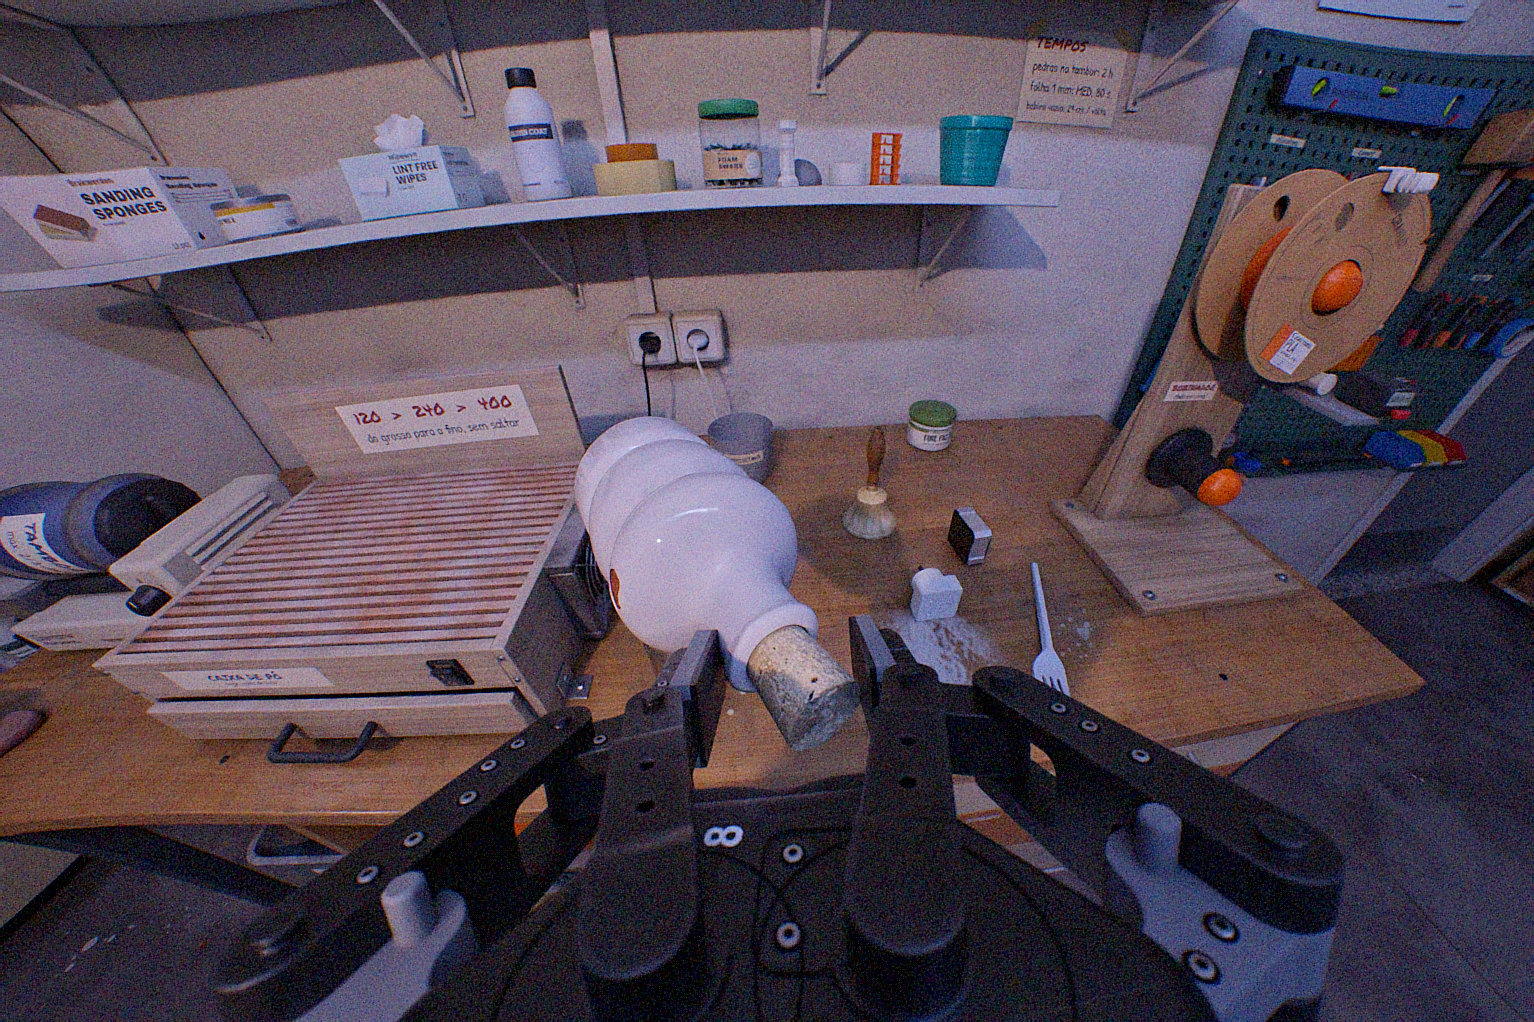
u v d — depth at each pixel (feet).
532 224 2.239
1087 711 0.251
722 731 1.406
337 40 1.678
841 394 2.991
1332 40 1.866
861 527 2.126
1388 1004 2.457
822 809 0.206
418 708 1.237
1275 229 1.287
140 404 2.080
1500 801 3.301
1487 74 1.970
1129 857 0.180
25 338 1.680
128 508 1.476
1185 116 2.132
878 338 2.783
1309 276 1.184
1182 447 1.813
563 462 1.942
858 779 0.228
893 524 2.166
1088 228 2.468
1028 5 1.842
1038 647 1.620
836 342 2.777
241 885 2.118
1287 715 1.359
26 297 1.685
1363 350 2.754
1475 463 4.475
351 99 1.813
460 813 0.211
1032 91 2.048
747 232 2.367
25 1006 2.585
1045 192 1.734
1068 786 0.227
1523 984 2.502
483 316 2.485
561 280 2.248
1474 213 2.254
